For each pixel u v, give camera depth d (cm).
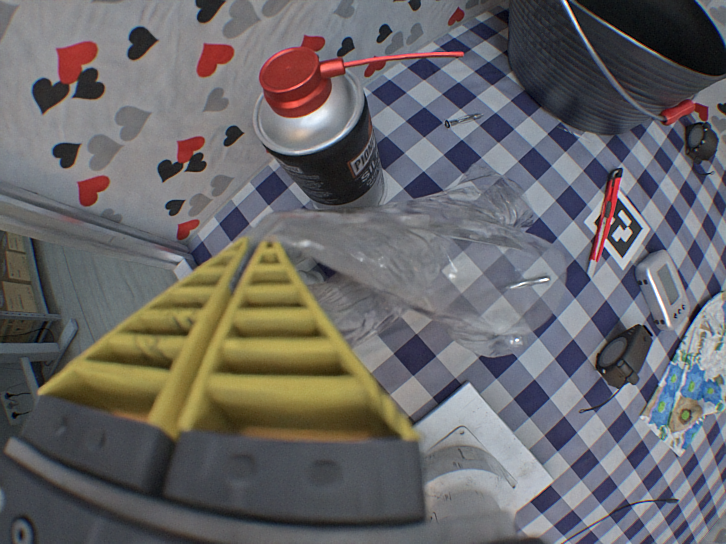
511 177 40.8
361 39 35.5
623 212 38.1
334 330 6.5
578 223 38.9
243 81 29.7
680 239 36.2
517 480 34.7
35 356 120.4
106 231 27.8
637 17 30.3
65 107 16.4
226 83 28.3
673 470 31.4
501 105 42.1
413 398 39.0
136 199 31.0
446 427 36.9
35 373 137.2
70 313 146.1
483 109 42.4
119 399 5.9
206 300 7.8
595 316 37.2
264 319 6.9
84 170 22.5
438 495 28.7
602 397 35.6
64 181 21.2
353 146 25.3
